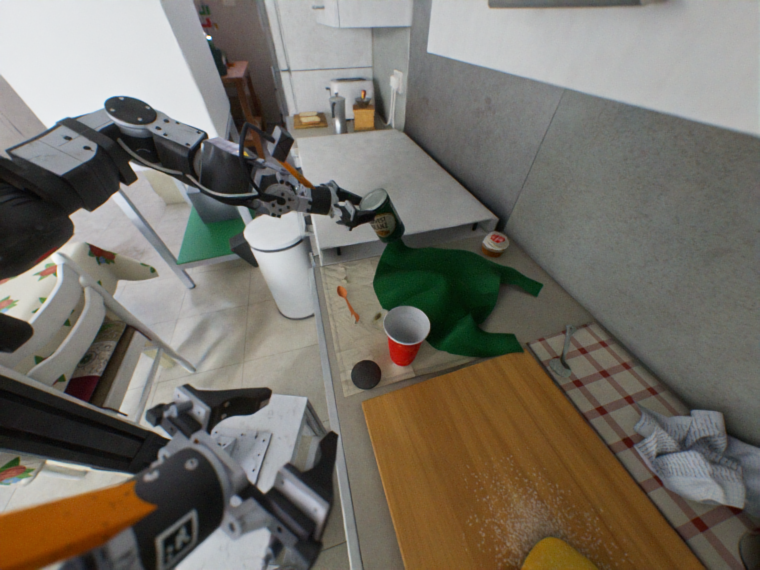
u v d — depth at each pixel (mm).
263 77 4069
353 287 640
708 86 151
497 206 801
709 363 411
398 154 1102
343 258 732
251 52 3840
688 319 424
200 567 585
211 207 1886
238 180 436
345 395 460
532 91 610
